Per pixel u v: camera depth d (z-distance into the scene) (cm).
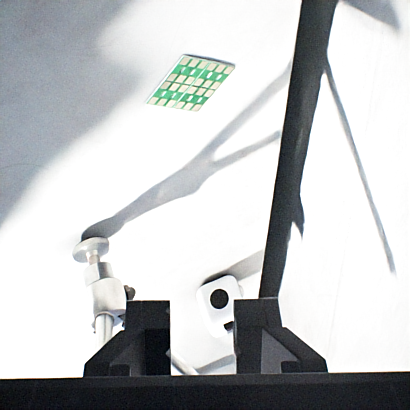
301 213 68.3
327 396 23.4
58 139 46.4
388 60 44.3
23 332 64.9
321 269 66.9
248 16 43.3
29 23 38.5
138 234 58.3
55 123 45.1
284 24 44.8
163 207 56.4
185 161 52.6
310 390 23.6
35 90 42.4
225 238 63.3
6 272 56.4
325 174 59.6
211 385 23.8
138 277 63.8
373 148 49.6
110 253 59.1
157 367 28.1
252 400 23.3
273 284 85.2
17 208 50.6
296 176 66.9
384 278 53.5
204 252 64.1
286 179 70.1
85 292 54.1
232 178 56.3
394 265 51.2
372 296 56.6
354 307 61.1
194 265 65.3
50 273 58.6
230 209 59.8
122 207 54.6
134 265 61.9
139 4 39.9
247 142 53.2
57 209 52.2
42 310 62.9
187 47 43.7
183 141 50.7
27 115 43.8
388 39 43.7
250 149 54.0
